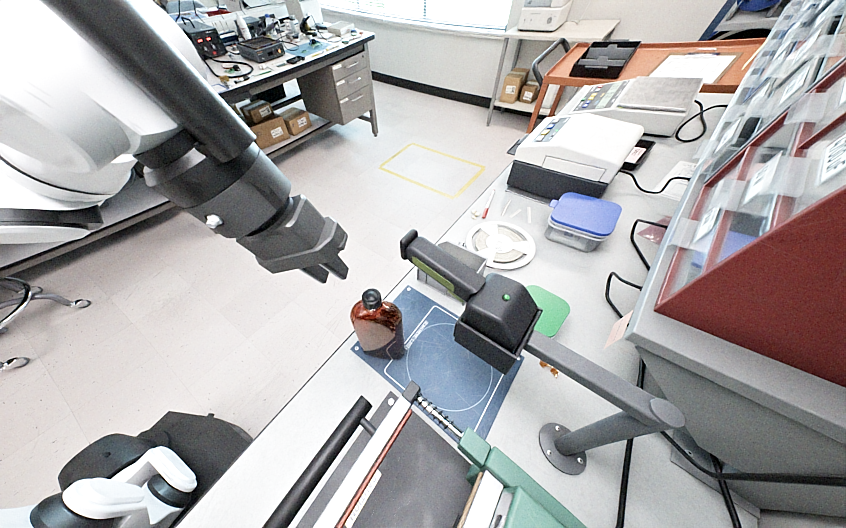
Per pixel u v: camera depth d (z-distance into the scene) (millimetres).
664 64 1452
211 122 209
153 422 1409
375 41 3730
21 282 1711
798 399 332
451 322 636
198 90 201
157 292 1884
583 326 619
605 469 475
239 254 2059
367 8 3679
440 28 3141
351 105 2625
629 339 388
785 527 440
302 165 2784
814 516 422
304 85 2669
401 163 2717
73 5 169
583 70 1467
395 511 443
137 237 2222
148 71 187
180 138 226
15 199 332
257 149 269
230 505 475
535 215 846
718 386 365
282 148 2639
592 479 468
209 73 1994
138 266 2036
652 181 904
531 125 1667
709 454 486
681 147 998
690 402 404
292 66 2063
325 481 479
